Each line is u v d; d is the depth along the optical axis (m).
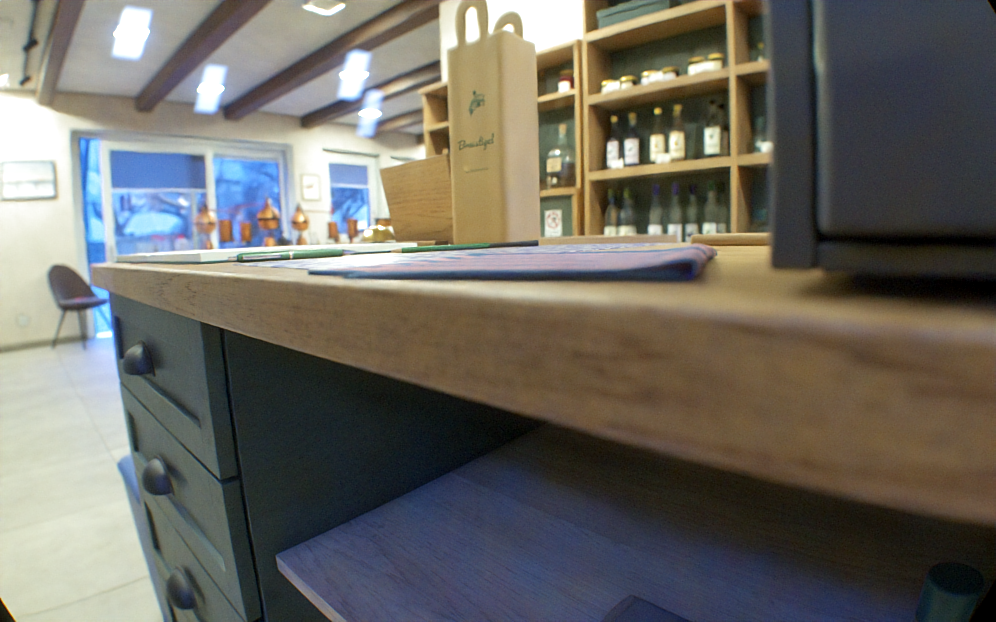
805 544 0.463
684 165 2.054
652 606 0.391
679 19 2.044
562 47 2.420
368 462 0.567
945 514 0.083
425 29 4.020
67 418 2.565
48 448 2.139
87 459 2.047
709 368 0.113
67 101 4.637
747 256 0.313
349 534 0.522
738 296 0.125
